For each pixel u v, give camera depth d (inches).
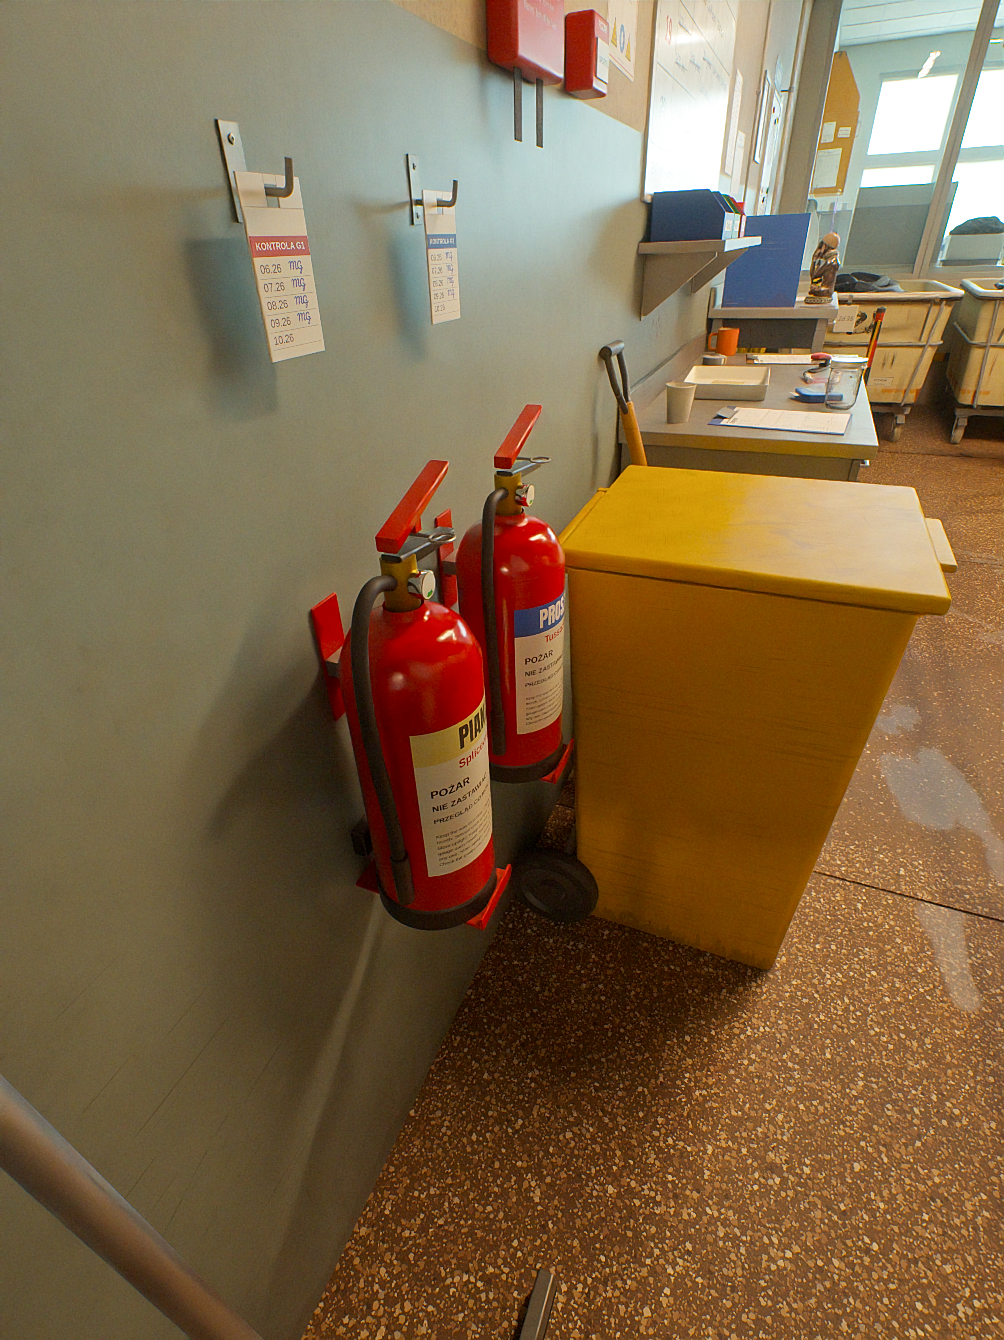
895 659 36.33
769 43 119.24
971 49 182.39
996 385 170.79
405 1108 45.86
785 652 38.46
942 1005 51.78
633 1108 46.40
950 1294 37.77
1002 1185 41.96
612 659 43.46
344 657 24.89
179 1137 24.42
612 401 62.86
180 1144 24.54
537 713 36.71
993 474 160.99
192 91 17.33
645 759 47.09
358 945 34.87
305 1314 37.07
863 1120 45.29
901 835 66.40
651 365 76.13
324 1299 38.51
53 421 15.59
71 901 18.39
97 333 16.17
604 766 49.01
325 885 30.70
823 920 58.53
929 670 90.90
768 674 39.66
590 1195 42.26
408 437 30.28
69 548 16.51
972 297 181.00
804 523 42.21
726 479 50.34
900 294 160.35
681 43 61.12
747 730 42.41
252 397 21.16
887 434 195.55
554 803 71.05
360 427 26.76
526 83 34.70
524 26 30.10
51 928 17.97
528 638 33.89
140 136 16.27
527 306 40.13
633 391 66.89
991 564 118.73
